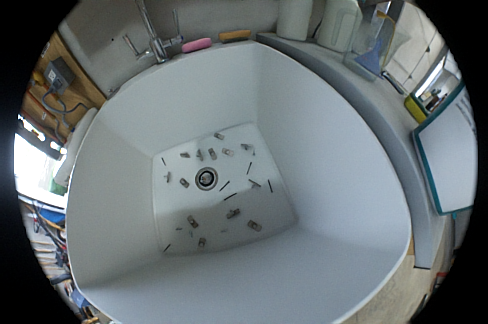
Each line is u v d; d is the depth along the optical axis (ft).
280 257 0.544
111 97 0.618
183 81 0.833
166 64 0.672
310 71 0.450
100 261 0.246
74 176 0.294
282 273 0.385
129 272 0.402
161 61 0.671
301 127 0.694
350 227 0.417
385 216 0.233
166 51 0.632
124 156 0.914
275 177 1.265
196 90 0.961
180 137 1.401
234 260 0.672
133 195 0.906
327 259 0.342
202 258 0.800
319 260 0.365
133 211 0.827
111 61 0.460
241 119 1.505
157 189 1.252
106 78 0.556
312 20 0.683
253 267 0.519
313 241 0.568
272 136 1.197
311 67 0.480
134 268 0.478
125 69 0.637
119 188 0.749
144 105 0.838
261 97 1.137
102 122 0.631
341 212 0.492
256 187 1.230
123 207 0.722
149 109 0.900
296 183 0.962
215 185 1.254
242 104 1.296
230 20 0.663
